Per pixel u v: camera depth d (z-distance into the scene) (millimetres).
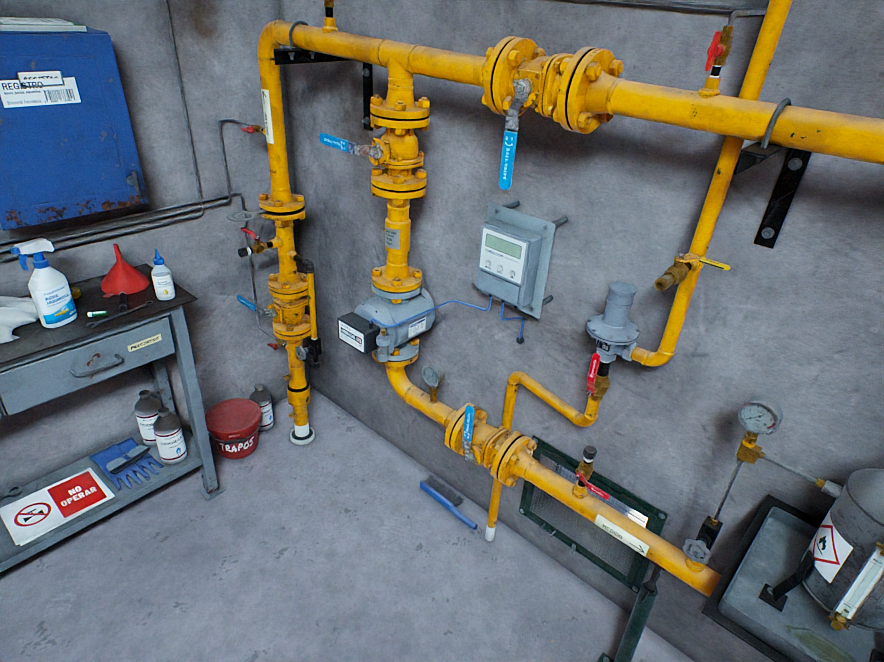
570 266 1623
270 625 1857
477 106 1641
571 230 1579
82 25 1548
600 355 1452
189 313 2248
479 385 2056
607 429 1742
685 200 1350
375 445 2572
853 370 1248
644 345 1556
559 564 2109
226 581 1977
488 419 2089
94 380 1749
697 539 1344
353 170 2095
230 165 2135
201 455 2169
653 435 1641
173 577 1980
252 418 2418
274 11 2038
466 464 2273
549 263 1666
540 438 1946
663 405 1584
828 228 1185
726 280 1353
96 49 1561
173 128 1938
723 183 1130
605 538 2034
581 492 1543
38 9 1574
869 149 875
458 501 2287
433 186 1861
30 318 1634
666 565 1416
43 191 1596
